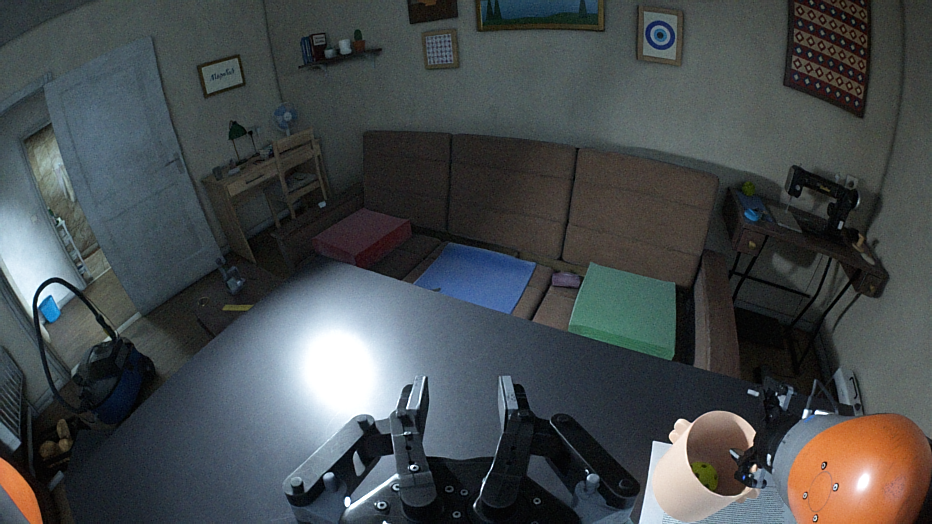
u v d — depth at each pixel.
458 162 1.631
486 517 0.092
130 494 0.416
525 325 0.810
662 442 0.515
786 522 0.293
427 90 2.012
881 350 0.644
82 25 0.936
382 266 1.638
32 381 1.100
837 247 0.860
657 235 1.247
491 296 1.394
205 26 1.844
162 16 1.485
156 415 0.605
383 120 2.330
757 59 0.947
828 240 0.904
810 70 0.779
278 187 2.673
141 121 1.624
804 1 0.603
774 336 1.324
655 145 1.493
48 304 1.948
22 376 0.974
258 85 2.511
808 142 0.972
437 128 2.144
